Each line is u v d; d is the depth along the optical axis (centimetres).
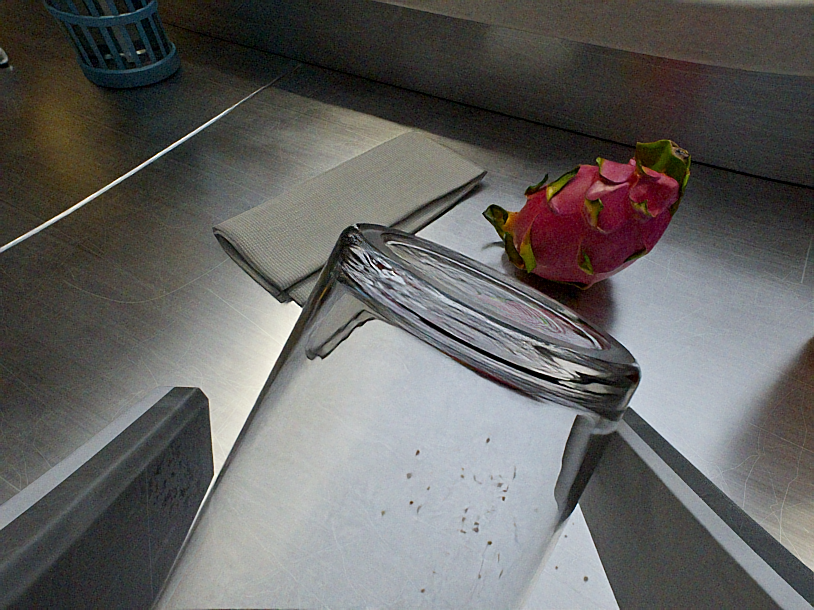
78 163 46.9
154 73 56.0
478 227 40.9
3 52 57.5
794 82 39.6
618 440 8.6
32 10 67.0
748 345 33.2
